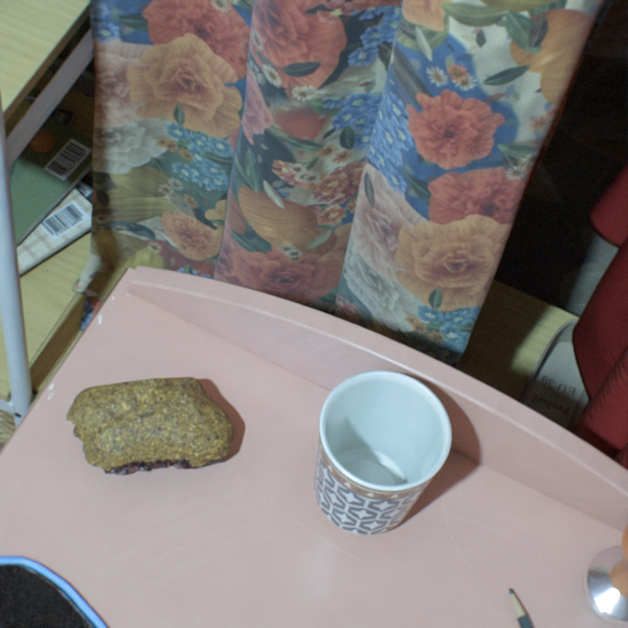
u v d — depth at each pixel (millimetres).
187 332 981
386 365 912
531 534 934
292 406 961
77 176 1443
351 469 933
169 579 888
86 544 893
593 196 1434
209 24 1077
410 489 832
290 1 944
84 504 906
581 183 1427
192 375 964
